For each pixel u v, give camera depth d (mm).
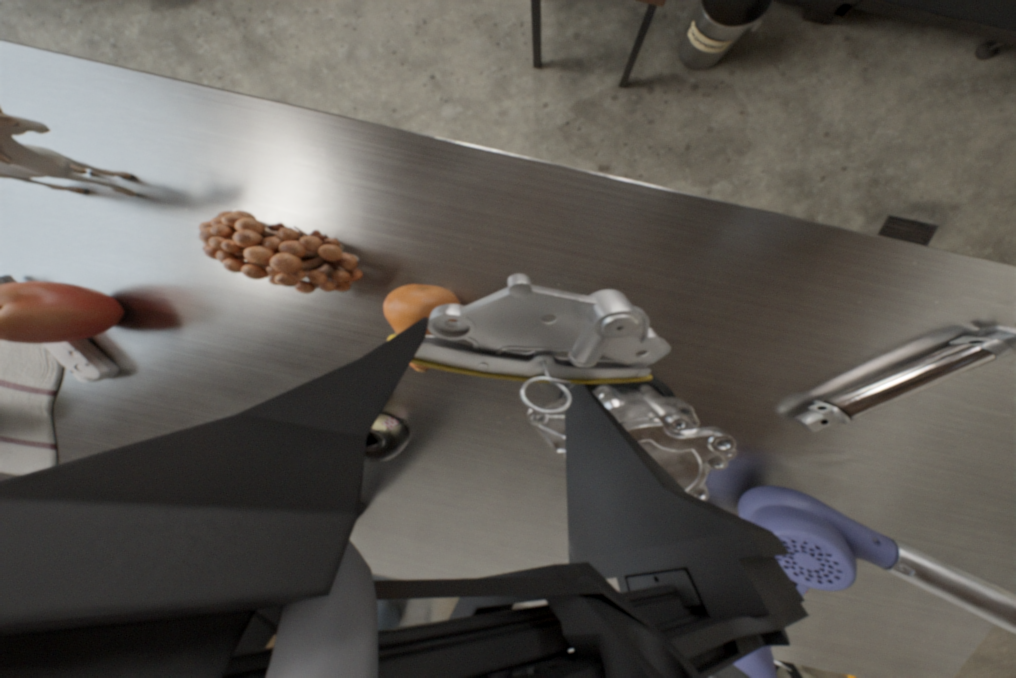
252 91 1076
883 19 984
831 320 302
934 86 1010
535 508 346
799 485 331
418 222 299
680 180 1080
